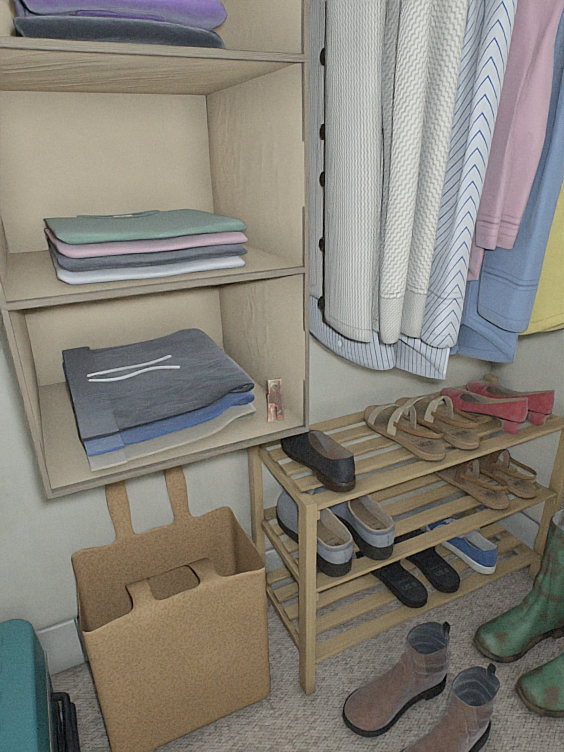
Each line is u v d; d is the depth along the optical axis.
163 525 1.150
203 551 1.137
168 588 1.136
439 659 1.034
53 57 0.440
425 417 1.152
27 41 0.389
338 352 0.801
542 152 0.565
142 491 1.096
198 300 0.838
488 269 0.646
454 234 0.527
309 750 0.996
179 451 0.595
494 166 0.551
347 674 1.139
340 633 1.236
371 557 1.058
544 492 1.255
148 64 0.484
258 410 0.686
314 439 1.105
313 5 0.647
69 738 0.926
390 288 0.539
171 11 0.450
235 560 1.168
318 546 1.018
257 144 0.609
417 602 1.176
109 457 0.569
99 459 0.565
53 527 1.037
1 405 0.909
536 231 0.572
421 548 1.092
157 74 0.543
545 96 0.508
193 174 0.766
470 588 1.239
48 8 0.419
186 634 0.929
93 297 0.475
